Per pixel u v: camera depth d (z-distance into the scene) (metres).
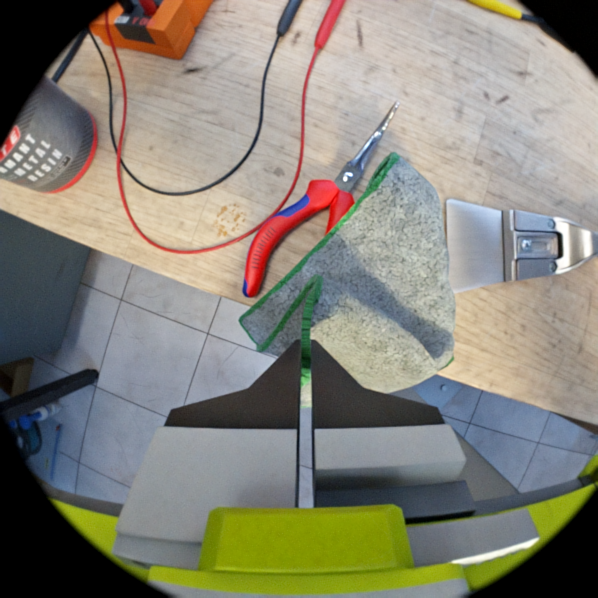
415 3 0.209
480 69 0.211
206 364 0.930
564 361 0.213
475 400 0.965
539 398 0.212
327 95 0.206
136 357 0.921
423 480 0.072
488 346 0.210
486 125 0.211
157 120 0.201
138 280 0.923
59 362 0.909
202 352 0.930
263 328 0.202
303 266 0.185
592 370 0.214
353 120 0.207
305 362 0.131
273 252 0.204
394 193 0.169
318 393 0.094
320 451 0.071
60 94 0.156
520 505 0.070
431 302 0.182
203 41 0.202
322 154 0.206
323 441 0.074
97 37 0.199
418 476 0.071
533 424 0.974
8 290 0.582
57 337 0.800
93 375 0.880
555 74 0.214
